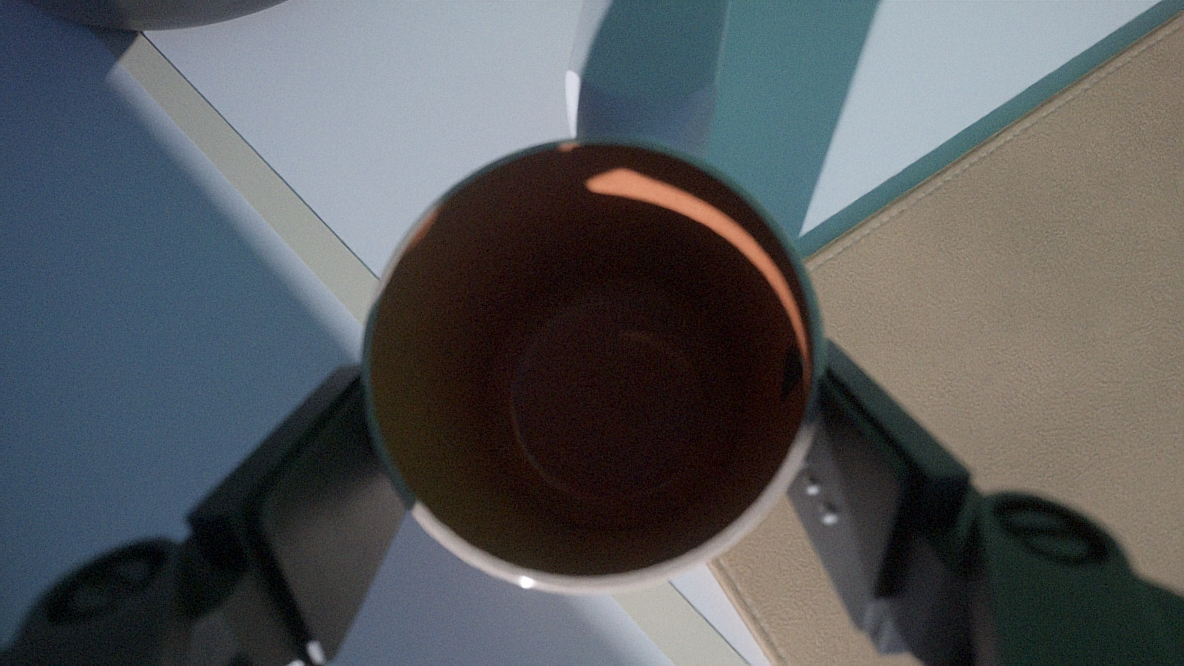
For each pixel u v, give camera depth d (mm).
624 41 142
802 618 141
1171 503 141
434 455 98
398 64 204
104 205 196
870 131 181
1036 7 190
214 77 209
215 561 57
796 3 198
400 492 78
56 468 171
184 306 183
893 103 184
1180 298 155
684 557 73
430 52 204
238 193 193
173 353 178
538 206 110
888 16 193
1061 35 186
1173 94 173
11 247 195
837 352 83
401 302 94
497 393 157
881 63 188
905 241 166
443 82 200
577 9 204
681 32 141
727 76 191
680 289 153
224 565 57
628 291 164
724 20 141
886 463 60
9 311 187
